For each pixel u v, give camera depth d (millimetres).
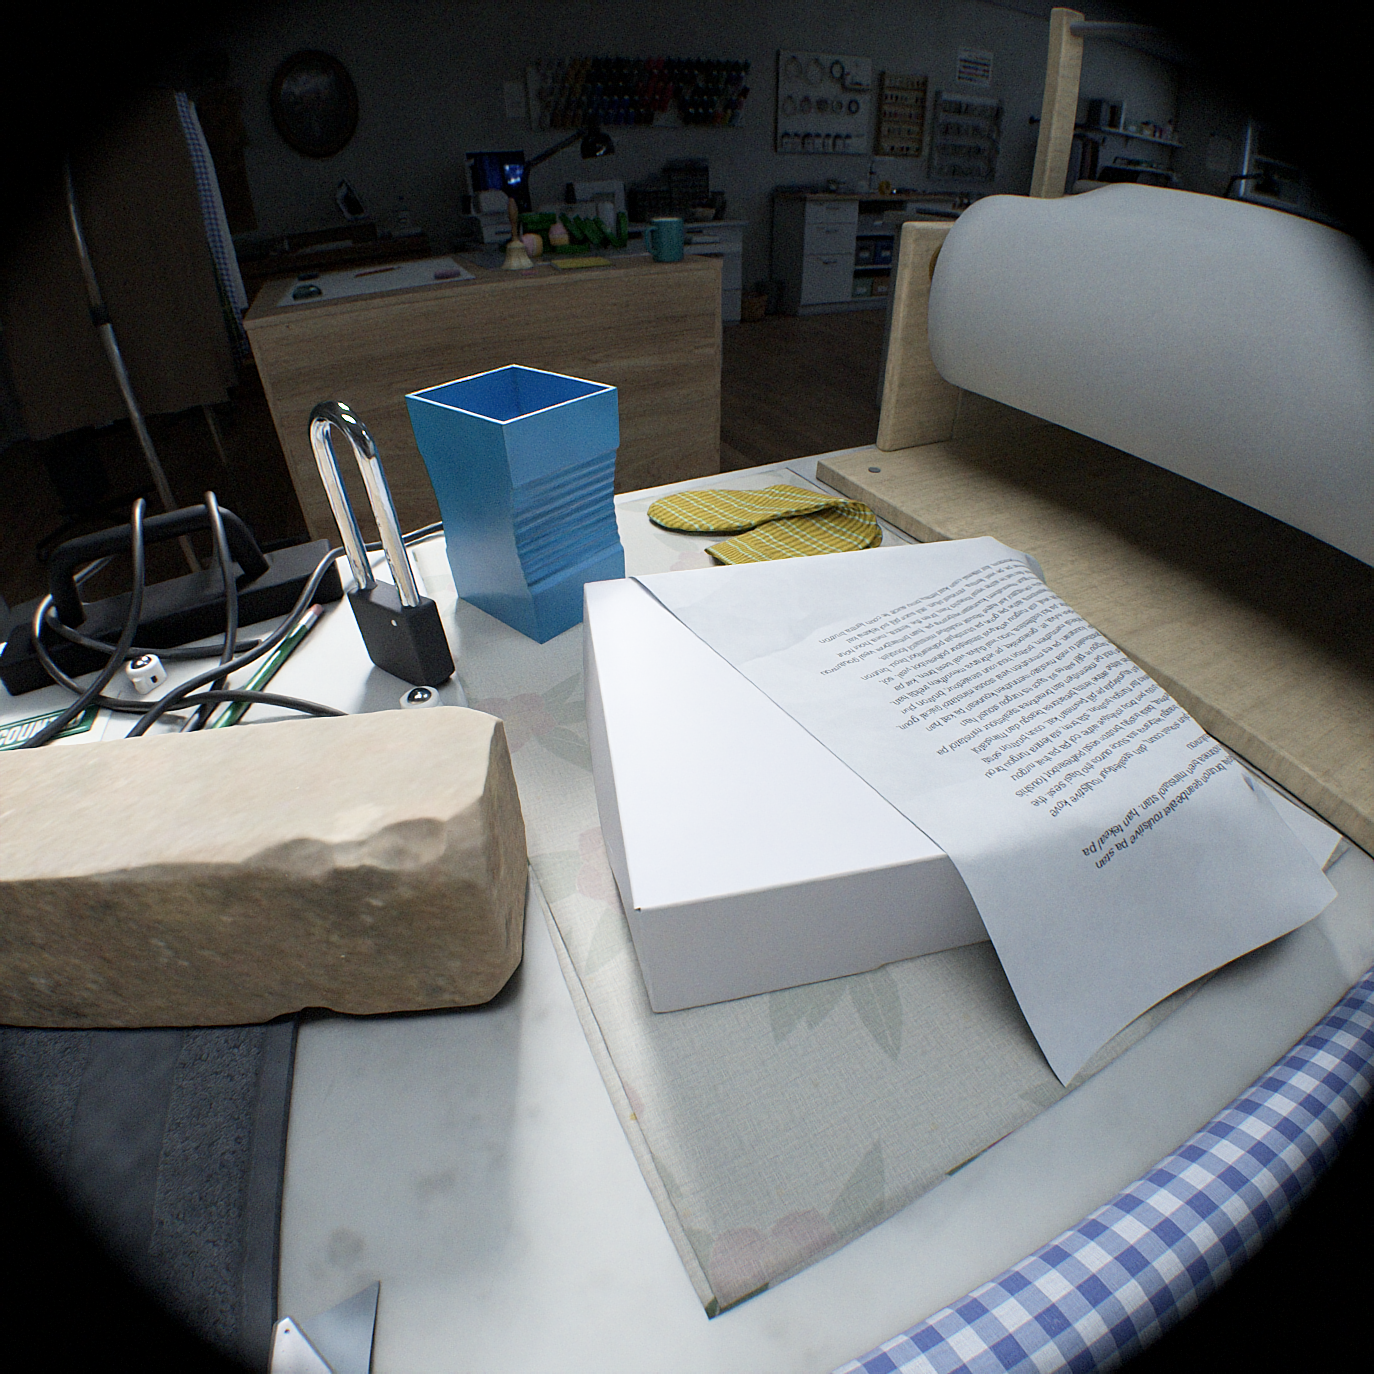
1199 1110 181
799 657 263
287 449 1503
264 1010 201
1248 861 196
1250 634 343
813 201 5111
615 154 4819
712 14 4499
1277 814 204
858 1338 146
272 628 397
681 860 191
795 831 198
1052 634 268
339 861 176
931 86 5395
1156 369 317
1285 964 214
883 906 200
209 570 412
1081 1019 196
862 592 298
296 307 1422
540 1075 201
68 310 1243
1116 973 198
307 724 224
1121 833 196
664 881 186
